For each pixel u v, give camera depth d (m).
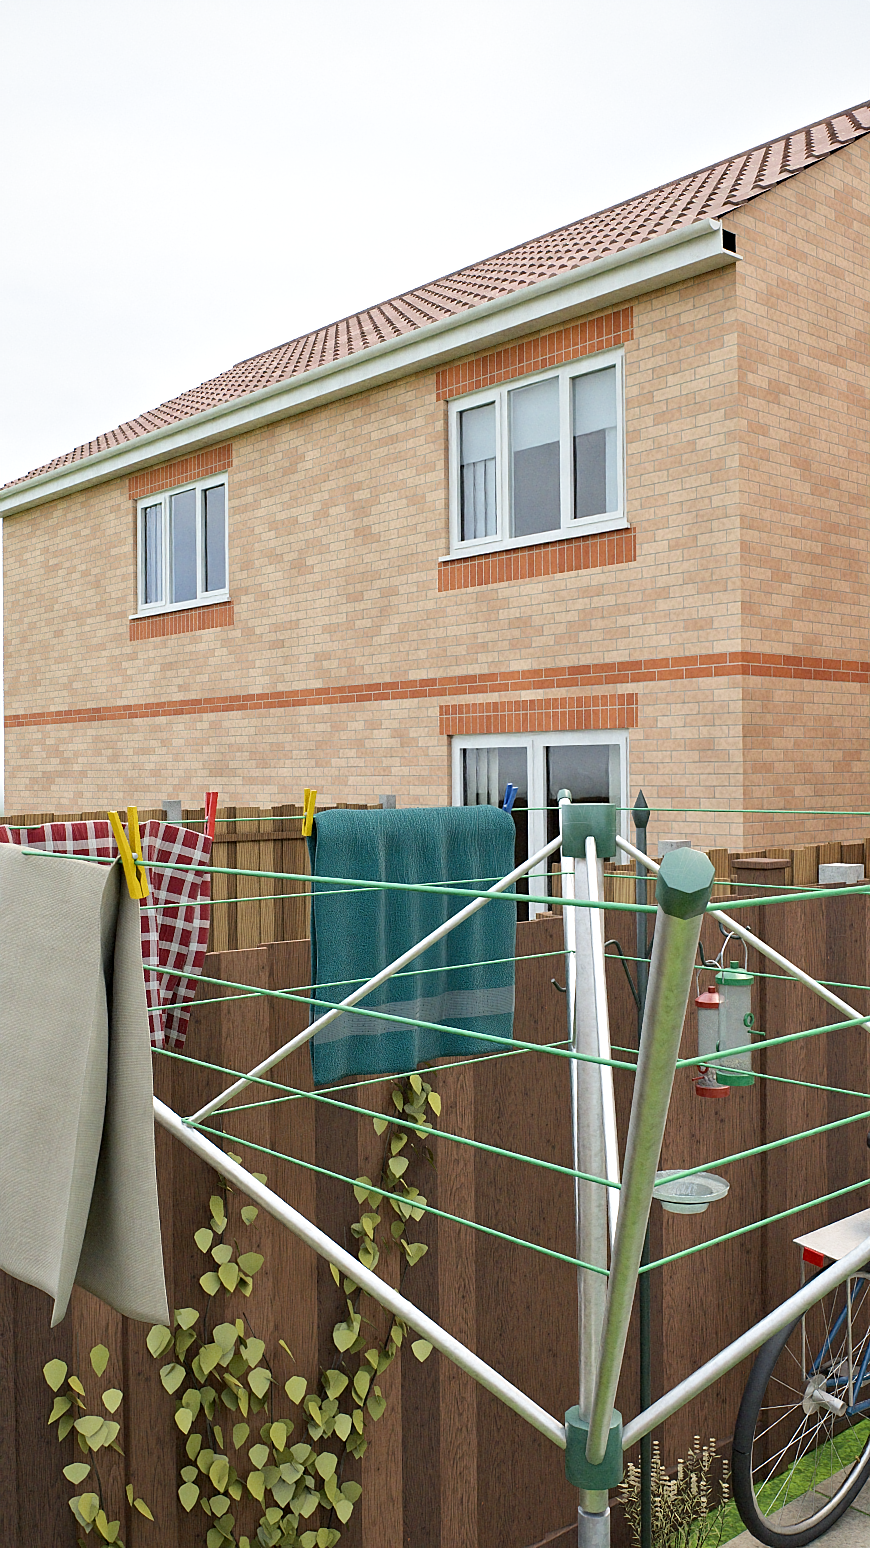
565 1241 2.995
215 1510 2.351
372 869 2.132
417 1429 2.712
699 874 0.614
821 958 3.665
